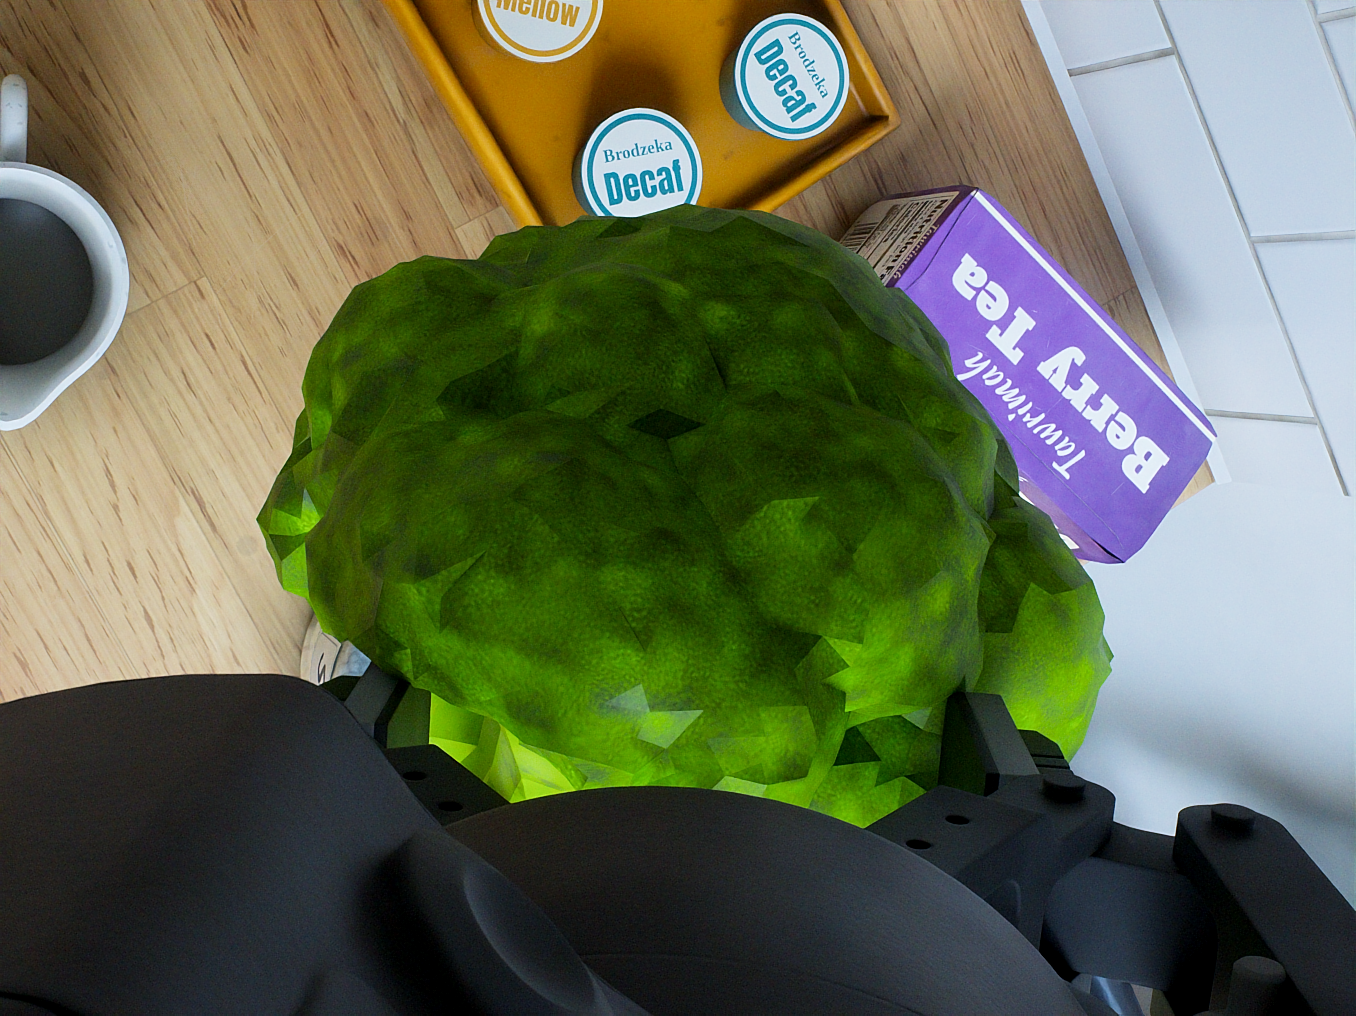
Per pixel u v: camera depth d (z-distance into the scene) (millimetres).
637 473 240
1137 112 696
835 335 264
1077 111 727
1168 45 659
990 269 638
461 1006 68
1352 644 766
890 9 700
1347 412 676
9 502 608
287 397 636
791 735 233
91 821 61
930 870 131
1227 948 187
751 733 231
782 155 684
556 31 620
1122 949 208
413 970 68
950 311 634
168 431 623
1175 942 206
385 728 223
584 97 656
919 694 249
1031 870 191
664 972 103
